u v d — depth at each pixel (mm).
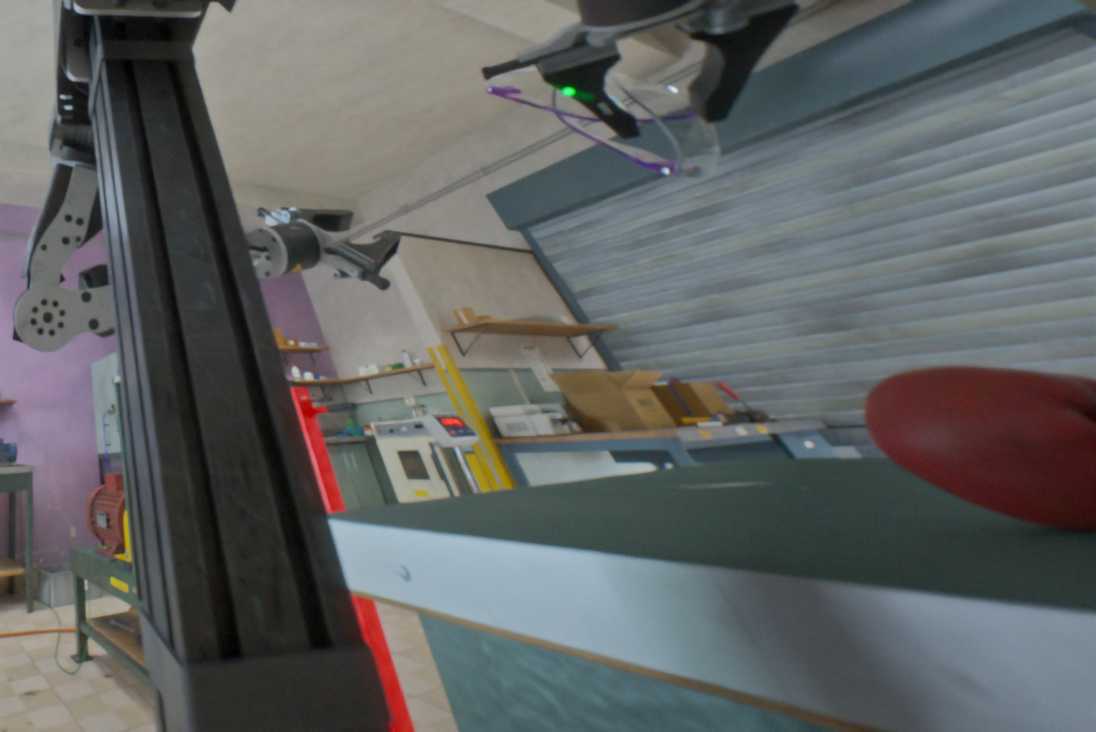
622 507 302
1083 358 1932
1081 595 129
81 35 379
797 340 2554
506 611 228
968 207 2184
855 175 2457
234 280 204
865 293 2388
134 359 198
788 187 2642
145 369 179
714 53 314
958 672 132
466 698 272
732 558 181
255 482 160
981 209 2151
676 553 192
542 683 232
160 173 232
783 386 2577
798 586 157
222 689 130
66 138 456
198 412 172
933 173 2265
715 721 184
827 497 293
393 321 4787
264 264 453
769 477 397
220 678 131
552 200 3514
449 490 2661
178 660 137
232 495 157
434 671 1821
